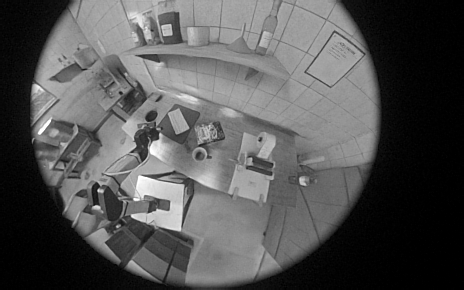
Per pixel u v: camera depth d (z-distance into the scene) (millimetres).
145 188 405
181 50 284
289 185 383
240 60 237
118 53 727
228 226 676
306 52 223
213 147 580
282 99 463
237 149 570
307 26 154
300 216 371
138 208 211
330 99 269
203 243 536
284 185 390
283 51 277
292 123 554
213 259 390
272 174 388
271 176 387
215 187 426
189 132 639
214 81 612
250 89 531
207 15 288
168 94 899
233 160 405
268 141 426
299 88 353
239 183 424
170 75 740
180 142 590
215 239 570
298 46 226
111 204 115
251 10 213
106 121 1573
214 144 593
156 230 536
